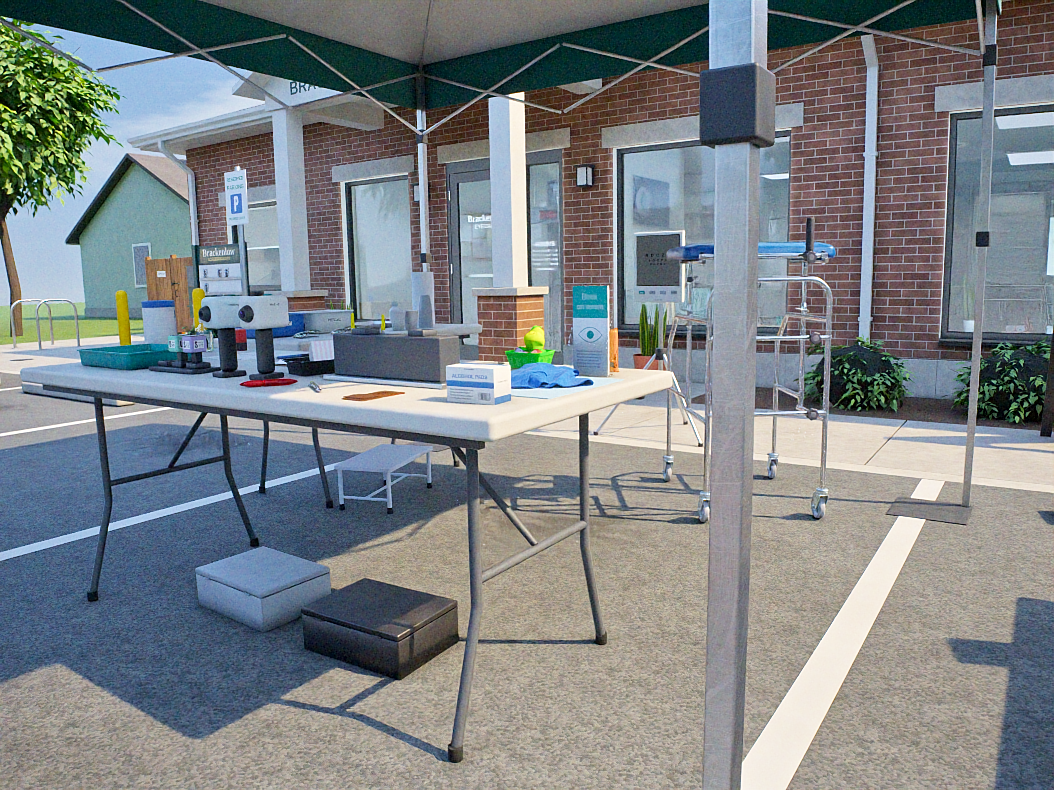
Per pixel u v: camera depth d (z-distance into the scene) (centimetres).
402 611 203.0
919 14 307.6
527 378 167.4
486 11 390.6
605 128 734.4
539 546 178.2
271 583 223.0
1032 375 495.5
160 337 256.1
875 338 626.9
